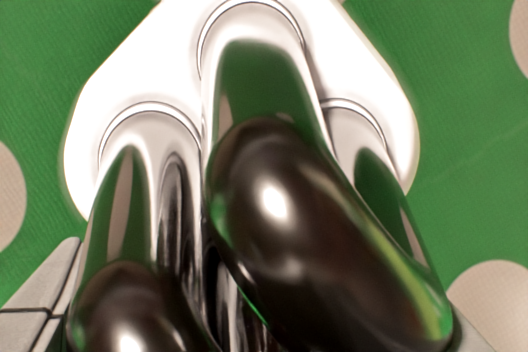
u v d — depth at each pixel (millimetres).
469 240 213
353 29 164
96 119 162
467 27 206
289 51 139
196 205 141
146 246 120
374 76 162
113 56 173
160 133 152
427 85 207
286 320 108
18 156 207
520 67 207
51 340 119
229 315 136
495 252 214
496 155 210
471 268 214
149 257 118
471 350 115
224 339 131
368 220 109
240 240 109
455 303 215
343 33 161
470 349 115
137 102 162
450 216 212
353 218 108
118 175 140
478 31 206
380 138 159
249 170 110
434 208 212
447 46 206
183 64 161
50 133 207
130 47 166
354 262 107
